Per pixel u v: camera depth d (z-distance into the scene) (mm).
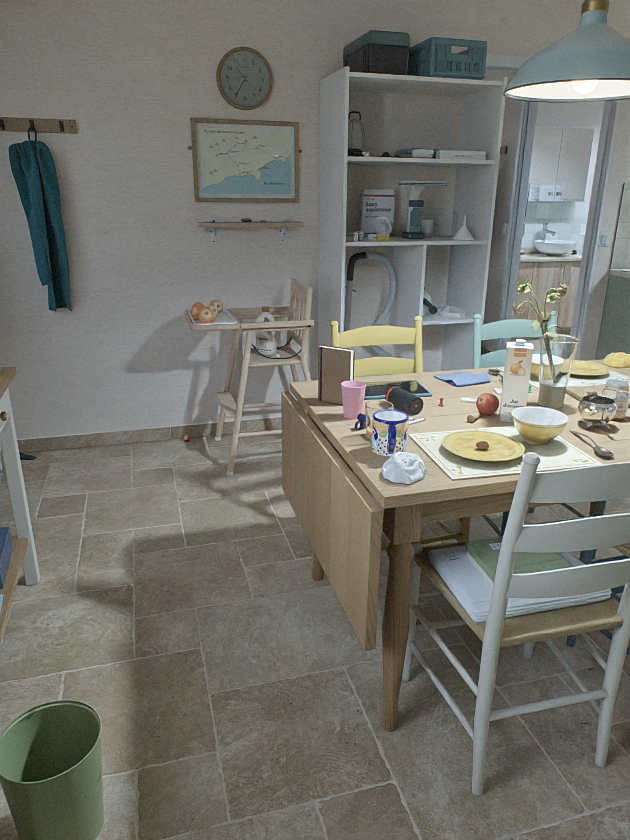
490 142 3263
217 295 3498
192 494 3035
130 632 2091
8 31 2843
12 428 2126
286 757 1638
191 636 2075
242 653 2002
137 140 3133
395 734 1711
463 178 3556
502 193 5129
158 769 1600
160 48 3030
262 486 3125
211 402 3696
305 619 2164
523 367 1769
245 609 2211
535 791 1553
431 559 1687
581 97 1836
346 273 3664
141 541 2628
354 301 3735
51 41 2900
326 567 1794
